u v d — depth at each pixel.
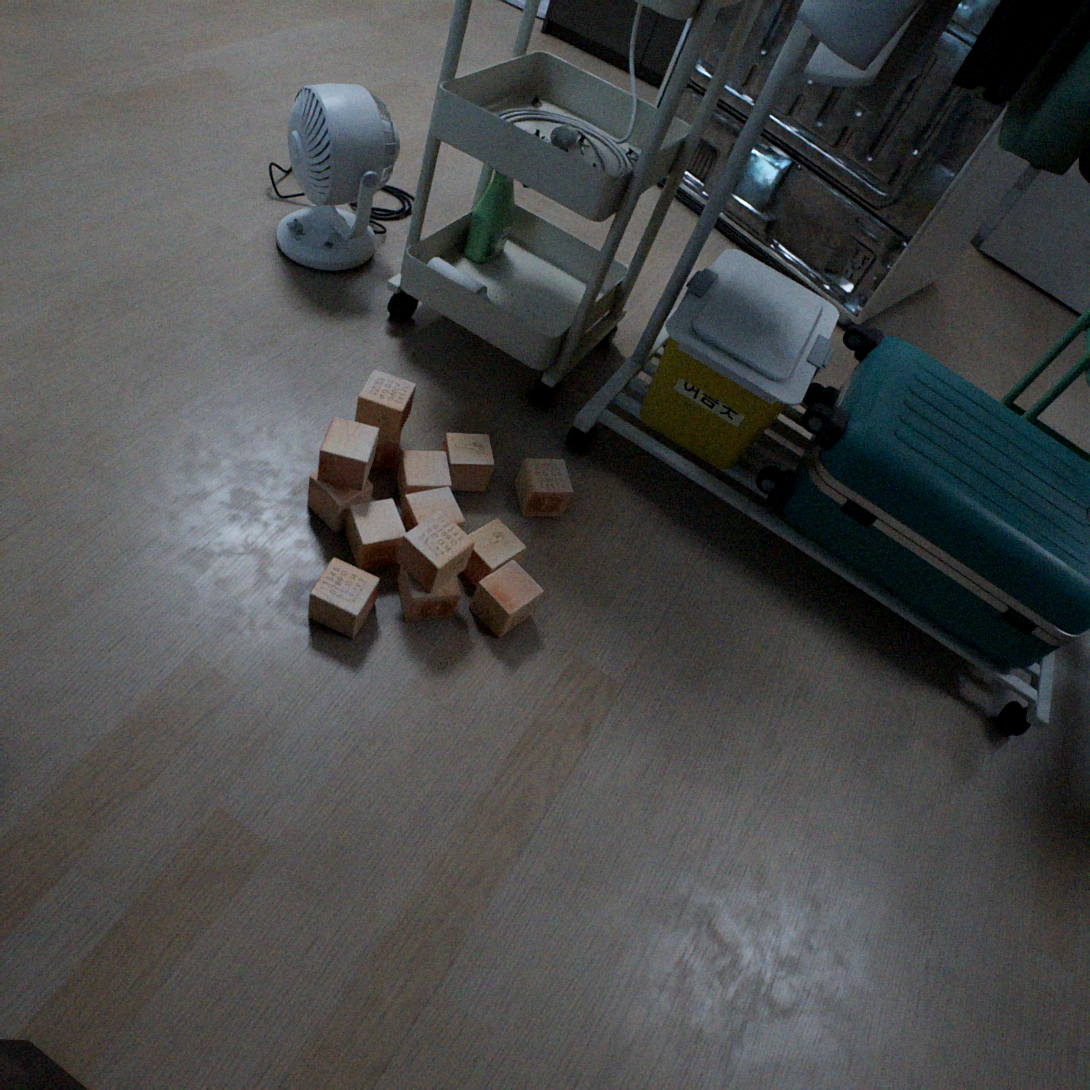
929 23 0.700
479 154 1.033
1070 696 1.286
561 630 1.073
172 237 1.326
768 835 0.974
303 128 1.185
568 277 1.419
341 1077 0.692
